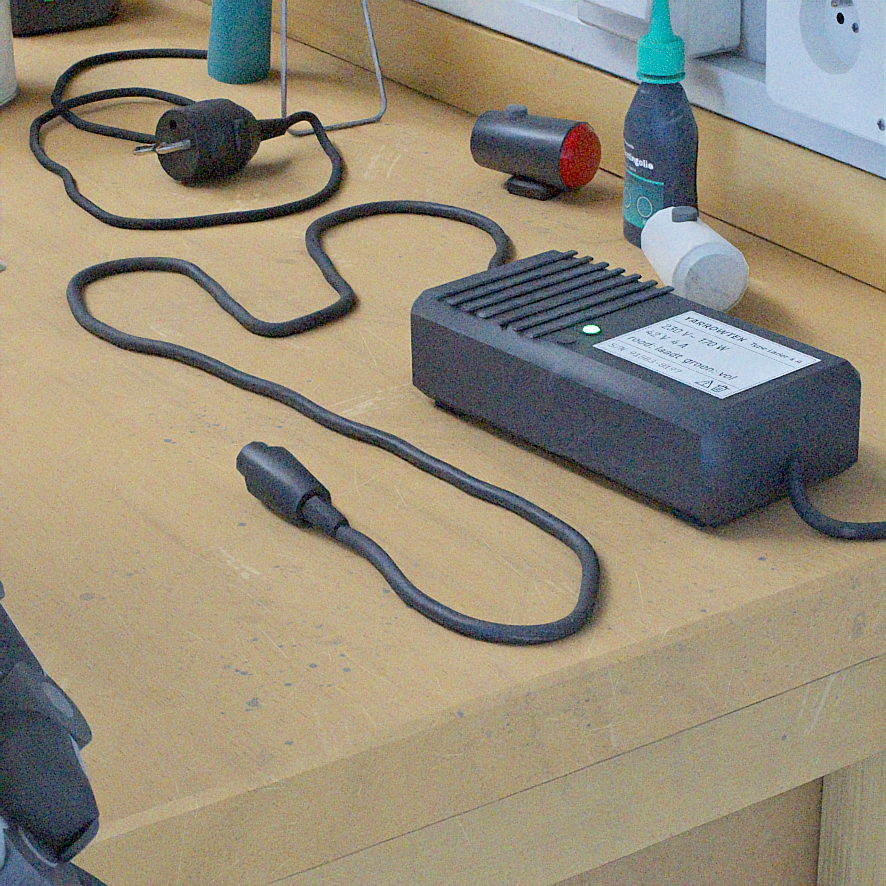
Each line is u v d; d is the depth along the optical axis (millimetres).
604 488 905
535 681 783
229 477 923
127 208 1203
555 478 914
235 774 736
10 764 468
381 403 980
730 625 818
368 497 904
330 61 1427
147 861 722
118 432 962
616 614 819
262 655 801
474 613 822
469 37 1305
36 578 853
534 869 896
